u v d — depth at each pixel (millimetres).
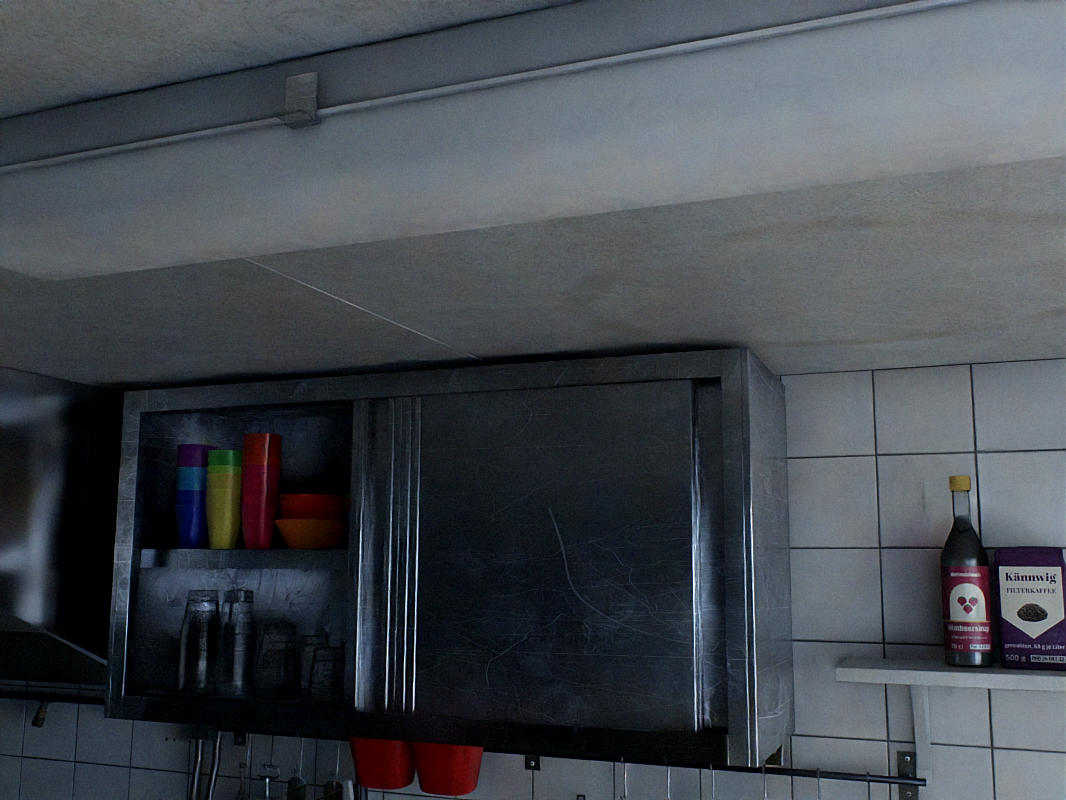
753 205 1024
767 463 1698
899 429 1836
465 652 1699
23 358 1816
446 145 670
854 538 1839
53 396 1984
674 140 621
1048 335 1587
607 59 630
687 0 622
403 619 1744
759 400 1658
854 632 1817
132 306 1443
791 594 1865
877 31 577
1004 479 1763
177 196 749
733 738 1518
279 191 721
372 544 1807
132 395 2024
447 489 1752
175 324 1550
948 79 561
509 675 1666
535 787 1991
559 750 1612
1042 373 1763
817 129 594
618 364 1663
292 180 714
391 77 693
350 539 1808
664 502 1611
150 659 2046
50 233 802
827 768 1803
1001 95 557
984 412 1788
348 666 1775
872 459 1846
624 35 634
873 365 1832
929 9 568
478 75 669
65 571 1990
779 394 1849
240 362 1840
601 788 1944
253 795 2217
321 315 1488
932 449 1811
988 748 1717
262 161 724
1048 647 1598
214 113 746
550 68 644
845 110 584
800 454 1893
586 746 1597
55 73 757
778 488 1788
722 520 1613
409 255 1197
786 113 595
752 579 1539
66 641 2027
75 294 1380
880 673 1605
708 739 1531
